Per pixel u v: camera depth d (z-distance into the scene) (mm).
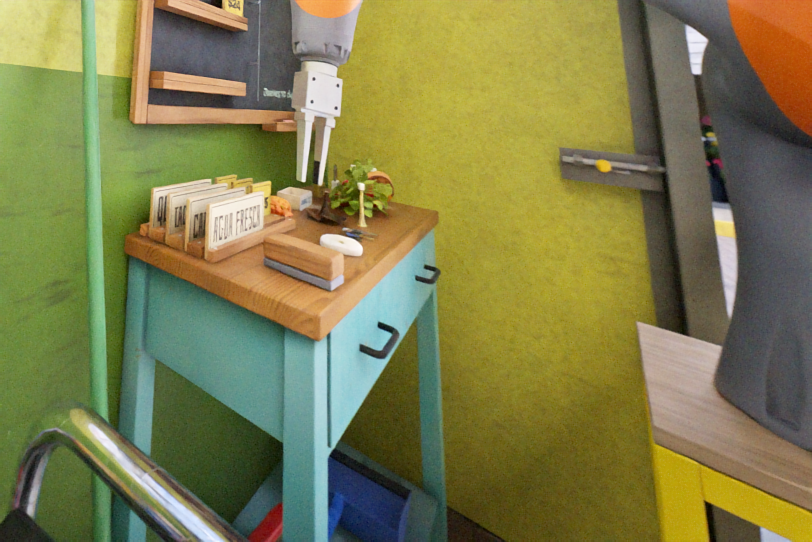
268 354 580
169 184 876
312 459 513
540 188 1146
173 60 875
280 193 1074
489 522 1110
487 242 1202
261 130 1183
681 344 645
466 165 1262
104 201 744
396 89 1423
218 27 1009
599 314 1038
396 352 1306
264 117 1134
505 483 1102
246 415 587
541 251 1125
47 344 642
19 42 641
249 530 913
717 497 427
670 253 977
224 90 942
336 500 931
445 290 1249
